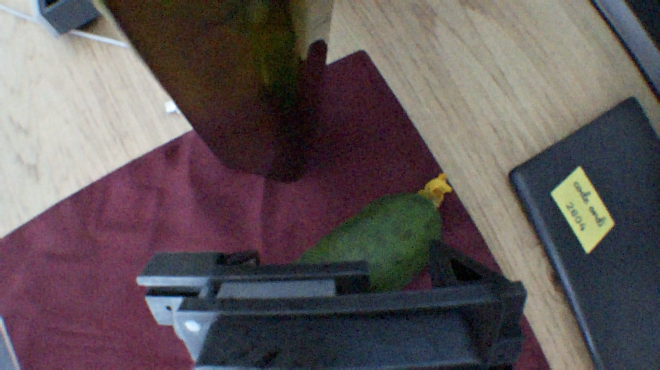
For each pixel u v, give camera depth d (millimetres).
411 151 232
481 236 221
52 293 195
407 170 229
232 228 213
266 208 217
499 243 223
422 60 250
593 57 265
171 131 226
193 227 212
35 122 221
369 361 90
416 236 175
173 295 129
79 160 217
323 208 220
